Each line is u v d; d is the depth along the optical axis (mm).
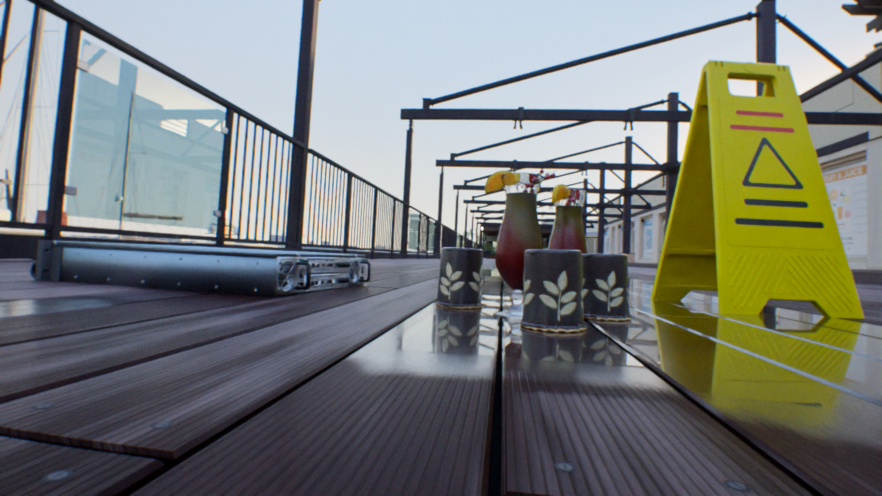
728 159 990
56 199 1762
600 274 724
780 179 981
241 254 852
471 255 810
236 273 853
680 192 1134
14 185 1621
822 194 975
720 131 1011
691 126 1107
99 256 919
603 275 723
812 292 911
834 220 959
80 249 930
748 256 927
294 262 894
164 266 886
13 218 1614
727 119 1019
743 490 183
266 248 3423
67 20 1788
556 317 581
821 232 949
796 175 985
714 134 1008
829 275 922
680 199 1149
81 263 928
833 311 902
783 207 962
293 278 893
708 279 1190
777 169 988
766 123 1020
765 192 971
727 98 1035
